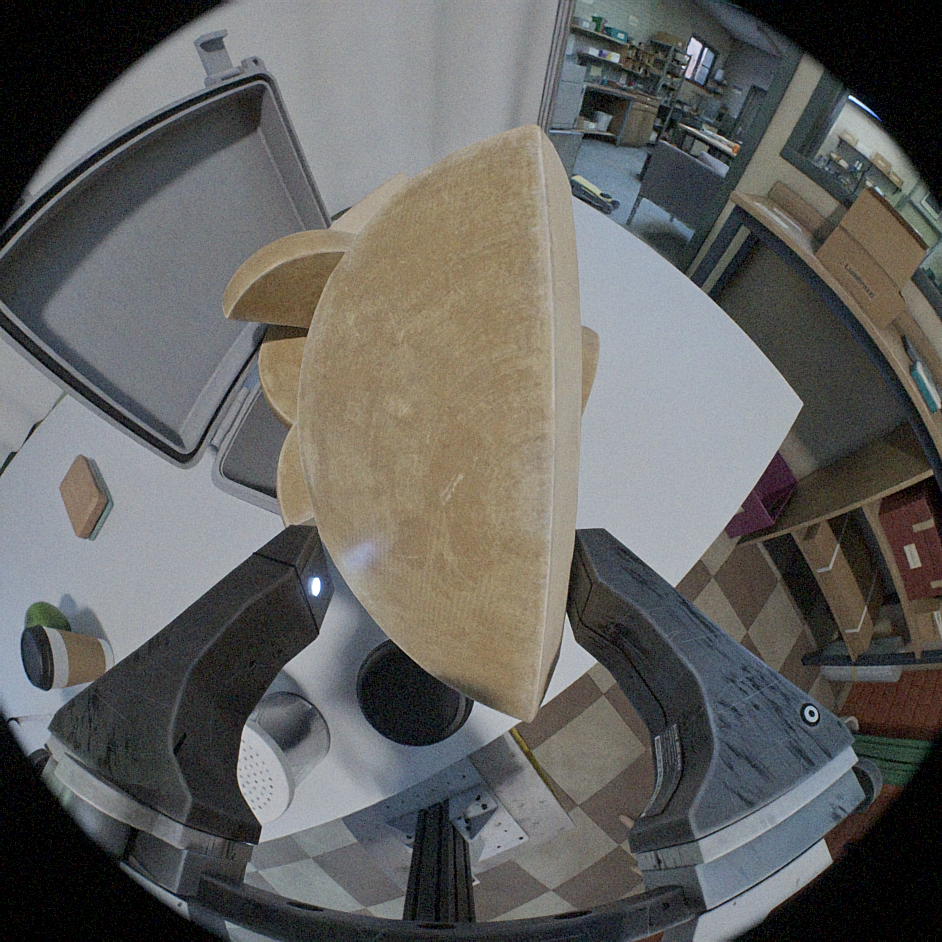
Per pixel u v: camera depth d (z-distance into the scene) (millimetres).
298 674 232
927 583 370
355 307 62
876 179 1503
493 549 63
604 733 837
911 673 526
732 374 396
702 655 51
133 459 284
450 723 143
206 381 206
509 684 75
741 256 779
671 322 420
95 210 73
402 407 63
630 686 66
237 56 144
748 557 1084
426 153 447
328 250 157
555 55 311
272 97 123
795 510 875
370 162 419
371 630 253
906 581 446
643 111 2593
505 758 442
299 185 204
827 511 685
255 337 222
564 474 62
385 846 351
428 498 66
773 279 754
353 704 228
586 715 861
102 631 205
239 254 195
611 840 665
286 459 163
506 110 416
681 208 1511
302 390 77
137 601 228
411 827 337
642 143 3134
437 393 59
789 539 1124
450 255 51
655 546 296
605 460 326
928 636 355
